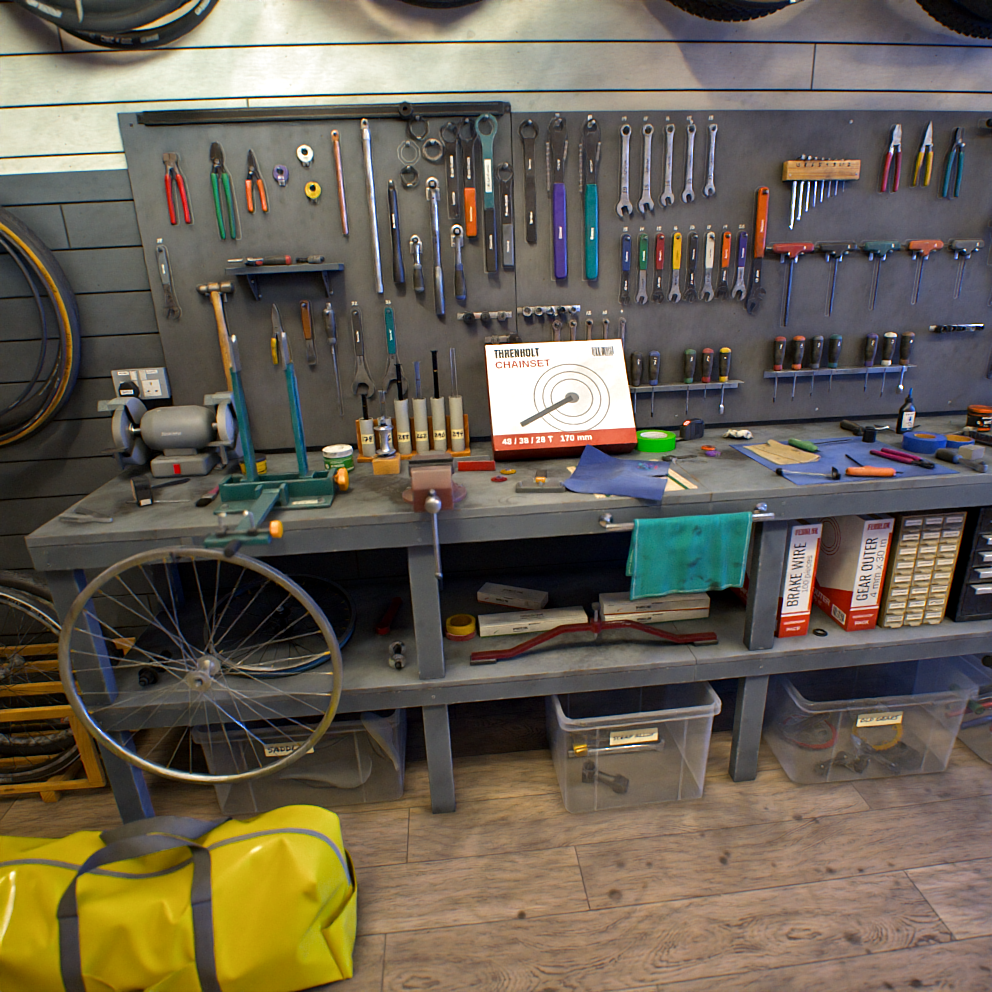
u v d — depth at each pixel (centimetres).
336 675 153.9
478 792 191.1
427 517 150.7
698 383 203.0
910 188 191.9
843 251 193.9
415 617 162.1
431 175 178.8
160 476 181.1
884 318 204.7
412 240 181.3
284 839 134.9
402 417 187.8
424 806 186.7
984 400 217.6
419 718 223.7
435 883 162.8
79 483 199.7
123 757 155.7
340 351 192.3
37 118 166.5
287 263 177.9
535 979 139.5
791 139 184.3
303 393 195.4
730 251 193.3
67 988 123.5
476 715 224.2
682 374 204.6
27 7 138.2
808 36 177.4
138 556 139.8
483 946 147.0
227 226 178.1
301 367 192.8
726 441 197.9
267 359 191.0
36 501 200.3
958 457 168.4
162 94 167.6
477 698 170.6
